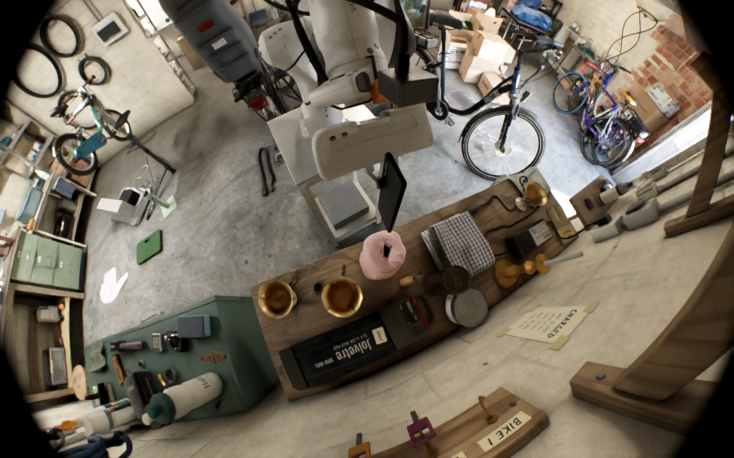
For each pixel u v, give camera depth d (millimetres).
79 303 1118
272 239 1467
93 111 858
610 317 159
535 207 608
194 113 2089
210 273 1357
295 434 246
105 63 1011
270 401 430
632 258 216
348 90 185
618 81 1625
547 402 124
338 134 254
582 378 106
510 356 240
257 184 1643
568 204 1622
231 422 326
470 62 2010
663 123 1056
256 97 919
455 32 2095
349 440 203
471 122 1324
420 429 149
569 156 1879
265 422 309
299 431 254
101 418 191
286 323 478
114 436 108
